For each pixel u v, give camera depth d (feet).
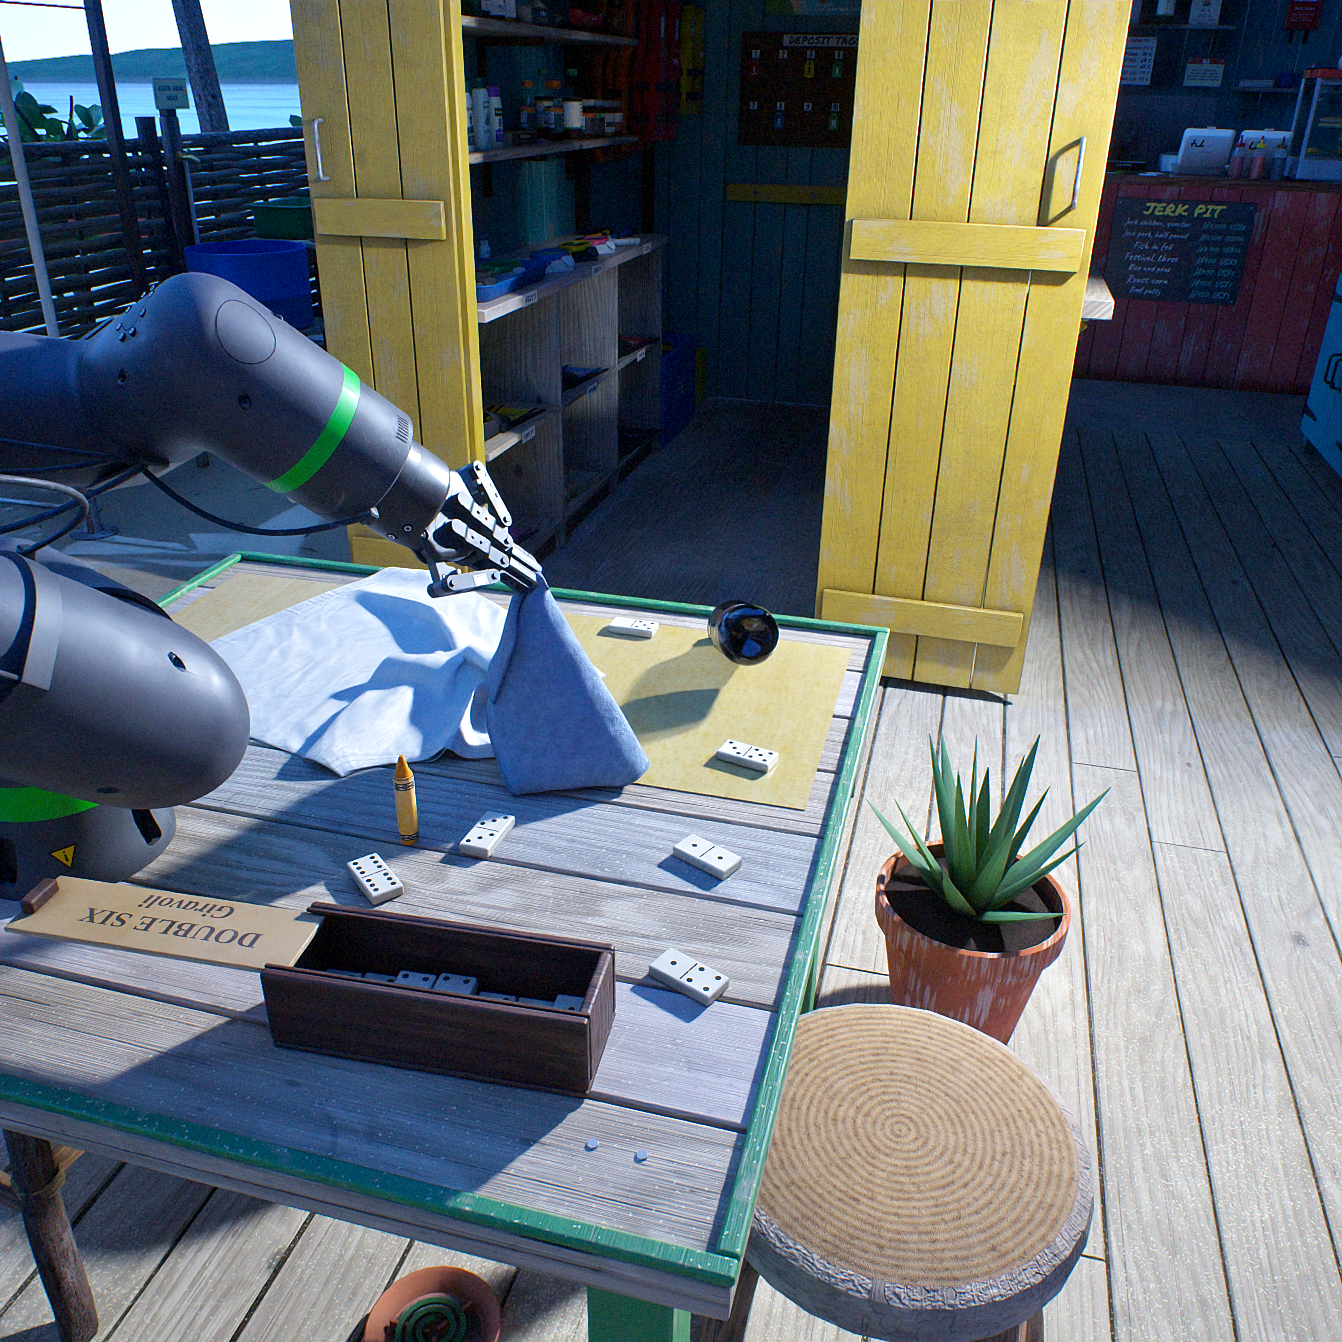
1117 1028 5.888
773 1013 2.559
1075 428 16.364
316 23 8.105
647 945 2.757
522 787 3.289
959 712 8.857
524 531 11.301
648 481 13.876
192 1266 4.622
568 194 13.636
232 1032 2.484
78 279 15.247
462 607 4.479
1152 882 6.984
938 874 5.452
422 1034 2.336
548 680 3.253
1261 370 18.457
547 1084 2.330
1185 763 8.234
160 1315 4.432
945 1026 3.802
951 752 8.322
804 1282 3.039
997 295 7.721
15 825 2.801
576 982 2.493
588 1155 2.213
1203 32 22.422
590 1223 2.052
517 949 2.484
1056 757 8.283
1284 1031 5.877
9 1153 4.086
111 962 2.671
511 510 11.797
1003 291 7.699
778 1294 4.562
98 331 2.735
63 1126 2.283
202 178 17.374
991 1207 3.183
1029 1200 3.204
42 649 2.064
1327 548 12.194
